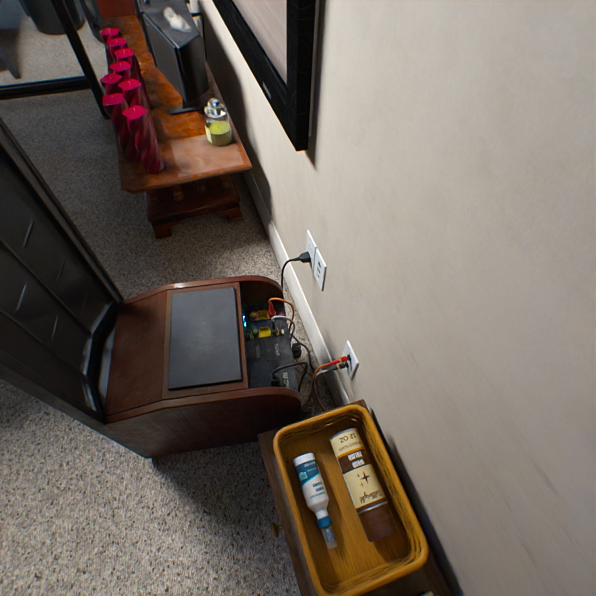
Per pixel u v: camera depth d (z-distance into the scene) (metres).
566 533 0.391
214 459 1.118
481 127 0.354
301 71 0.677
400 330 0.642
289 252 1.359
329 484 0.782
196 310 0.879
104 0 2.456
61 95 2.289
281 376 0.916
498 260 0.378
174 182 1.244
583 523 0.365
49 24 2.693
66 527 1.017
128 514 1.034
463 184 0.398
